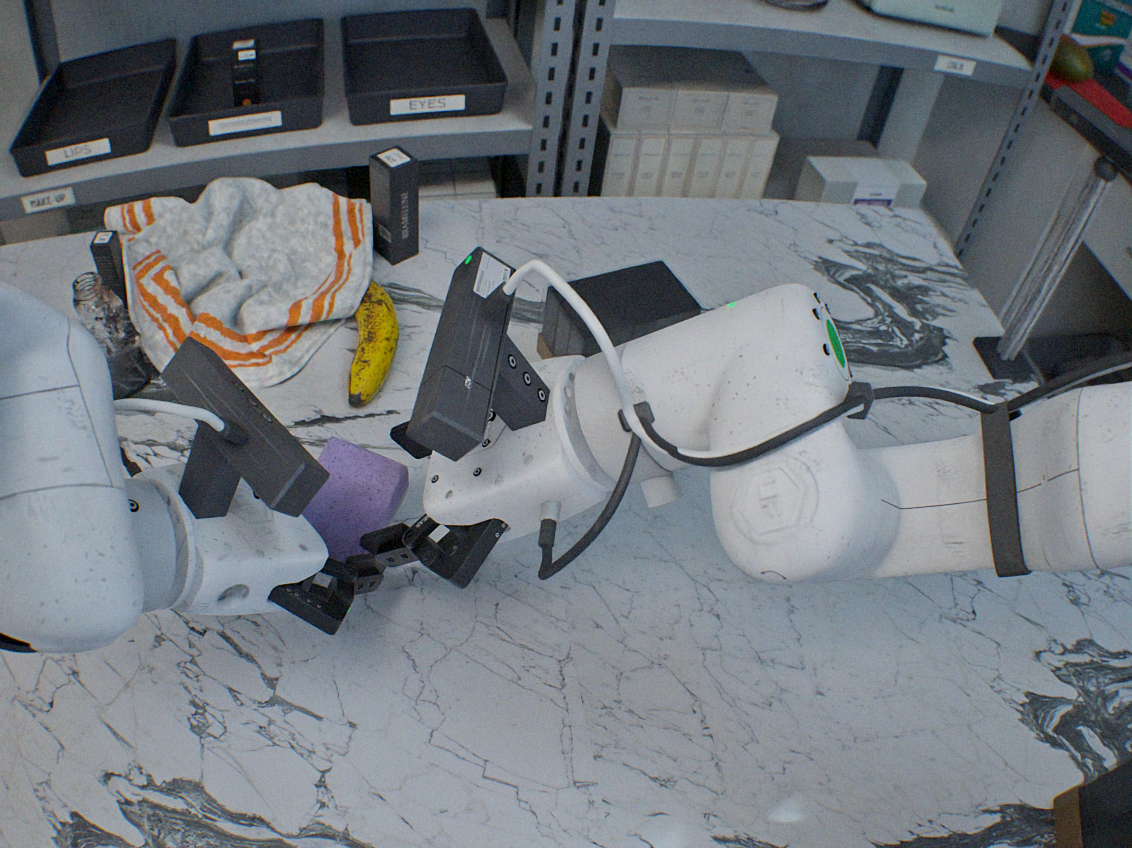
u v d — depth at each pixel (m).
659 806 0.532
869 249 0.983
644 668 0.602
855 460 0.359
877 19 1.142
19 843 0.432
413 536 0.489
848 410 0.363
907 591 0.665
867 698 0.597
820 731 0.577
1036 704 0.597
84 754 0.492
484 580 0.637
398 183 0.787
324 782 0.516
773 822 0.528
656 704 0.583
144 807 0.477
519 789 0.531
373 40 1.235
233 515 0.450
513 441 0.462
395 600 0.617
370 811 0.507
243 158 1.007
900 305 0.918
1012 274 1.545
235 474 0.428
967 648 0.631
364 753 0.535
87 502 0.279
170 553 0.393
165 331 0.719
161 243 0.824
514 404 0.447
